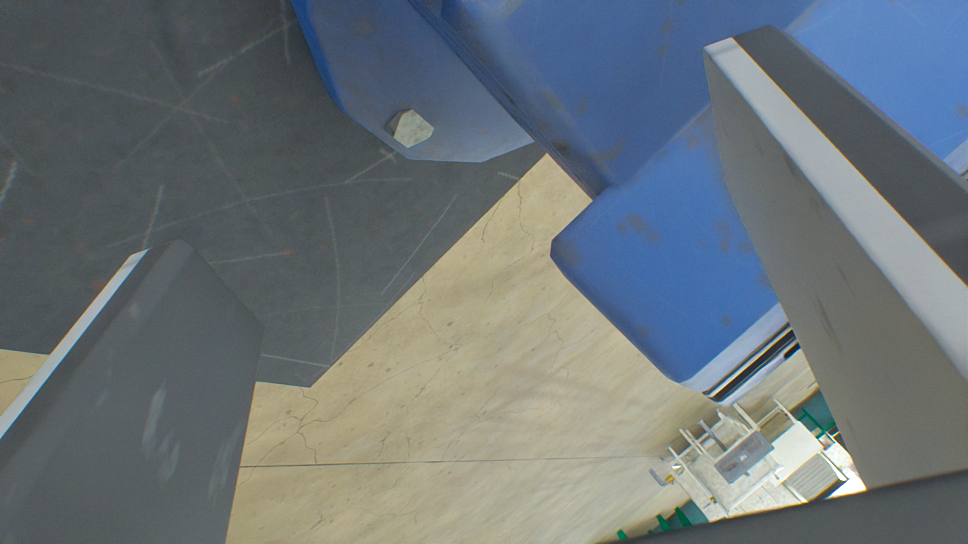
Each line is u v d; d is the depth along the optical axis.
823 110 0.054
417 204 0.292
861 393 0.051
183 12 0.175
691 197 0.143
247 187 0.230
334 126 0.233
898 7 0.133
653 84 0.118
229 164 0.218
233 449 0.084
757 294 0.151
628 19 0.101
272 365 0.316
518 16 0.087
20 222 0.191
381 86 0.205
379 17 0.184
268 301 0.281
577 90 0.106
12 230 0.191
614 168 0.132
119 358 0.071
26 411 0.065
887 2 0.133
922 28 0.135
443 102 0.217
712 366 0.162
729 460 7.172
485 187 0.313
